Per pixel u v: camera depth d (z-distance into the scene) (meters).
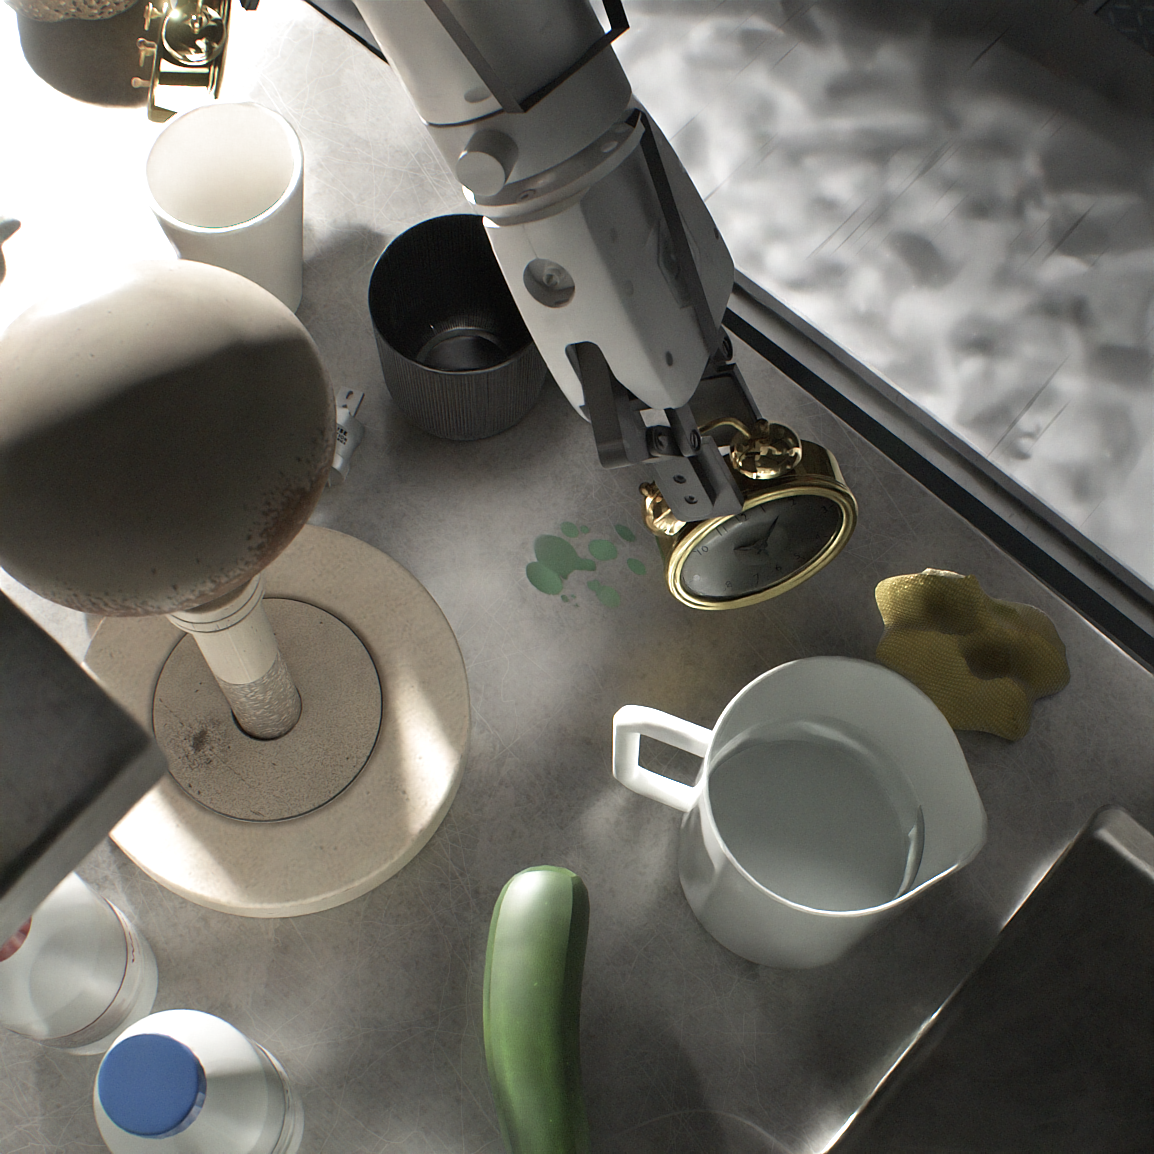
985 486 0.976
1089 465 0.954
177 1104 0.601
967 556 0.904
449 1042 0.795
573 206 0.613
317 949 0.801
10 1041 0.768
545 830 0.832
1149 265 1.002
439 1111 0.784
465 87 0.585
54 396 0.507
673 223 0.657
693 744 0.721
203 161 0.828
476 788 0.834
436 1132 0.781
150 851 0.778
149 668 0.805
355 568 0.833
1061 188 1.012
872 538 0.901
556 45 0.586
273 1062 0.717
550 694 0.854
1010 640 0.855
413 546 0.869
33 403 0.507
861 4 1.038
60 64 0.936
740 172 0.987
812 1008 0.821
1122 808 0.839
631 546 0.883
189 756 0.792
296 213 0.809
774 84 1.010
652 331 0.649
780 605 0.883
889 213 0.991
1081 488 0.949
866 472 0.913
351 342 0.901
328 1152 0.772
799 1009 0.820
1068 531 0.950
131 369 0.511
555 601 0.869
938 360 0.963
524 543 0.877
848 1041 0.818
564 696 0.854
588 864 0.829
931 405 0.954
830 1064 0.813
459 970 0.806
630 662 0.864
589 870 0.829
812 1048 0.815
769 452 0.740
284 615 0.819
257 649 0.699
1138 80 1.047
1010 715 0.859
